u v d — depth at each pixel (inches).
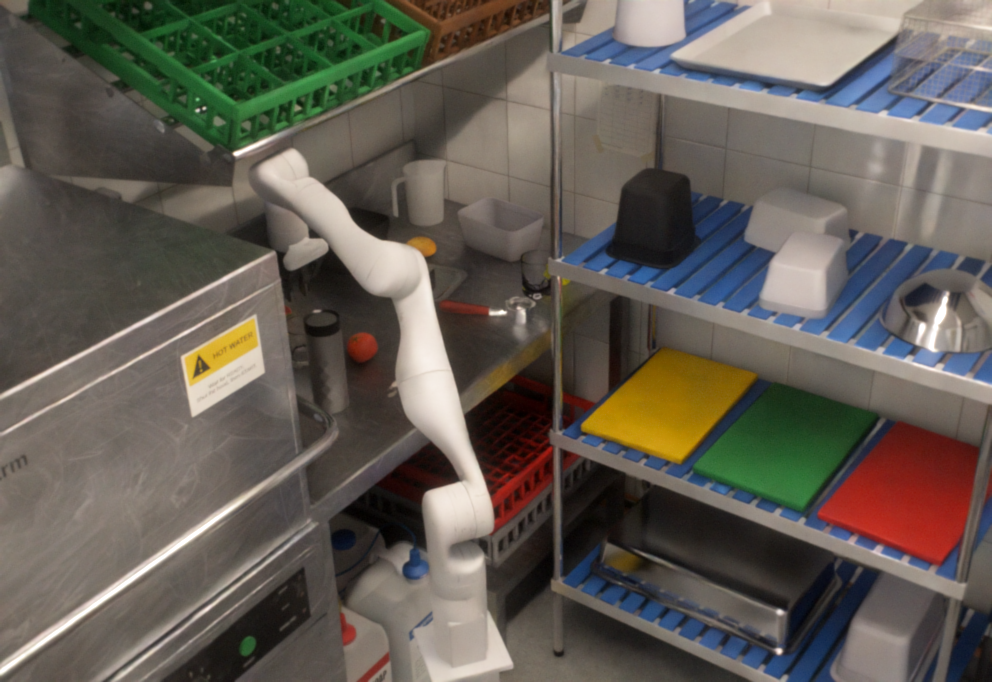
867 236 103.82
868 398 114.25
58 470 66.98
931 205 102.80
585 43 94.42
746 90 85.37
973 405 108.55
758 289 96.48
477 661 84.05
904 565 95.12
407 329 82.49
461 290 115.02
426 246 120.41
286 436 81.69
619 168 118.95
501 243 118.65
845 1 99.56
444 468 126.57
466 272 117.64
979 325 87.69
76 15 89.54
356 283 116.63
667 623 113.98
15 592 66.99
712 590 112.78
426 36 93.78
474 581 80.66
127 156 87.56
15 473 64.74
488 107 124.90
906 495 100.68
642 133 115.71
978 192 100.13
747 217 107.51
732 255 101.48
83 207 81.86
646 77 89.40
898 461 104.57
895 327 90.15
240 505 74.96
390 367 103.79
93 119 87.93
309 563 86.90
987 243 101.53
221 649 81.57
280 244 92.39
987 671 116.35
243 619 82.55
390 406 98.79
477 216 123.57
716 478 103.67
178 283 72.56
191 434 74.41
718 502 103.10
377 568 114.83
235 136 81.75
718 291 96.36
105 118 87.09
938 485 101.72
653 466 105.82
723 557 115.54
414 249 83.32
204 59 90.86
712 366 117.87
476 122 126.64
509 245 118.13
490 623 87.19
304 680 90.71
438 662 84.14
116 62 85.28
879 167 103.93
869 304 94.08
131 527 72.57
